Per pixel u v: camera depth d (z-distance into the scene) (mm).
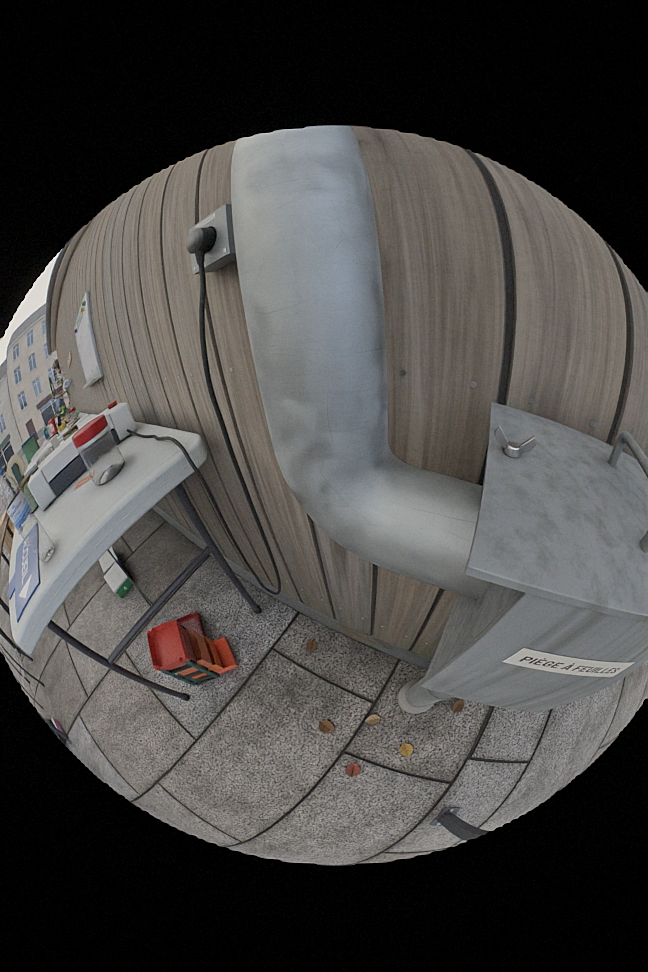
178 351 371
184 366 384
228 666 725
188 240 150
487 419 209
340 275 87
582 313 93
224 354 321
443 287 153
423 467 282
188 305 287
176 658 576
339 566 519
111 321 429
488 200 65
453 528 144
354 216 68
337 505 167
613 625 50
